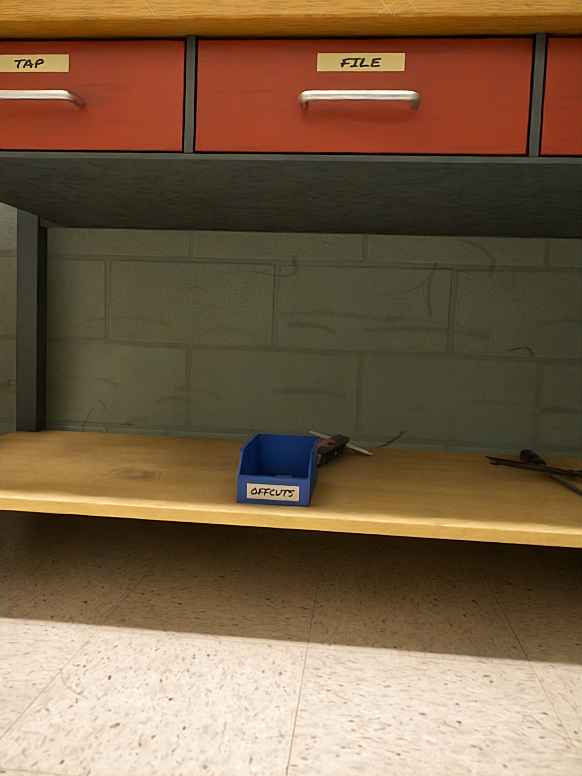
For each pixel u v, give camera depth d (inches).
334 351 60.11
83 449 52.58
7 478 41.83
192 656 35.08
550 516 37.53
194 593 43.47
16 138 35.17
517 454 59.08
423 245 58.54
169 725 28.90
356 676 33.65
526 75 32.37
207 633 37.81
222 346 61.11
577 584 47.67
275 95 33.65
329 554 52.18
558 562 52.30
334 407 60.41
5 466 45.30
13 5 32.83
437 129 32.98
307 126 33.60
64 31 33.99
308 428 60.80
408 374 59.52
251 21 32.13
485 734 29.10
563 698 32.29
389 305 59.23
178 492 39.87
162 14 32.13
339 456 53.66
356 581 46.66
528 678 34.09
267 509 36.78
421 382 59.45
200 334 61.16
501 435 59.10
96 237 61.46
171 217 52.34
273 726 29.11
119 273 61.50
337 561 50.64
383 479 45.63
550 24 31.31
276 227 55.37
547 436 58.71
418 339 59.19
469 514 37.31
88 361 62.44
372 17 31.29
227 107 33.94
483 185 37.63
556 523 36.12
